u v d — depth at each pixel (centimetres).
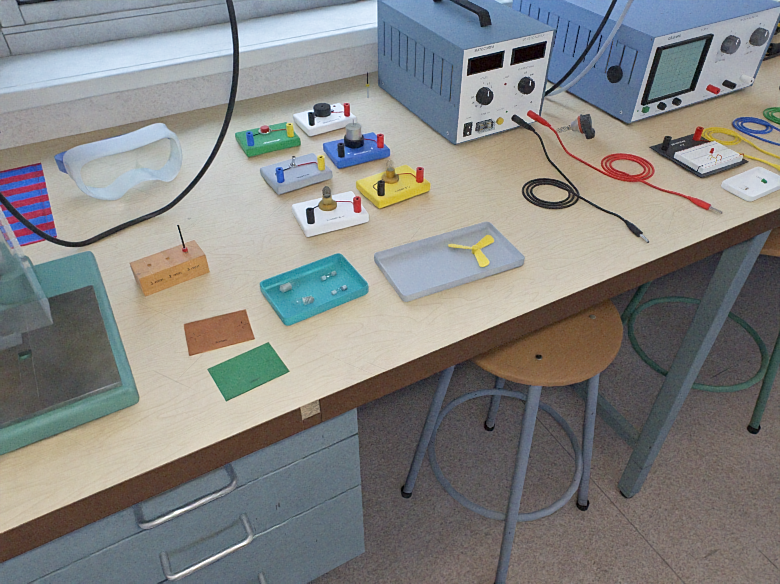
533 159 97.1
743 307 203.7
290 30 113.6
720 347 190.3
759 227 87.4
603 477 156.6
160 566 73.6
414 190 88.0
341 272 76.1
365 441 164.3
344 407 64.5
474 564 140.0
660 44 96.8
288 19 118.0
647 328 196.3
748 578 138.3
